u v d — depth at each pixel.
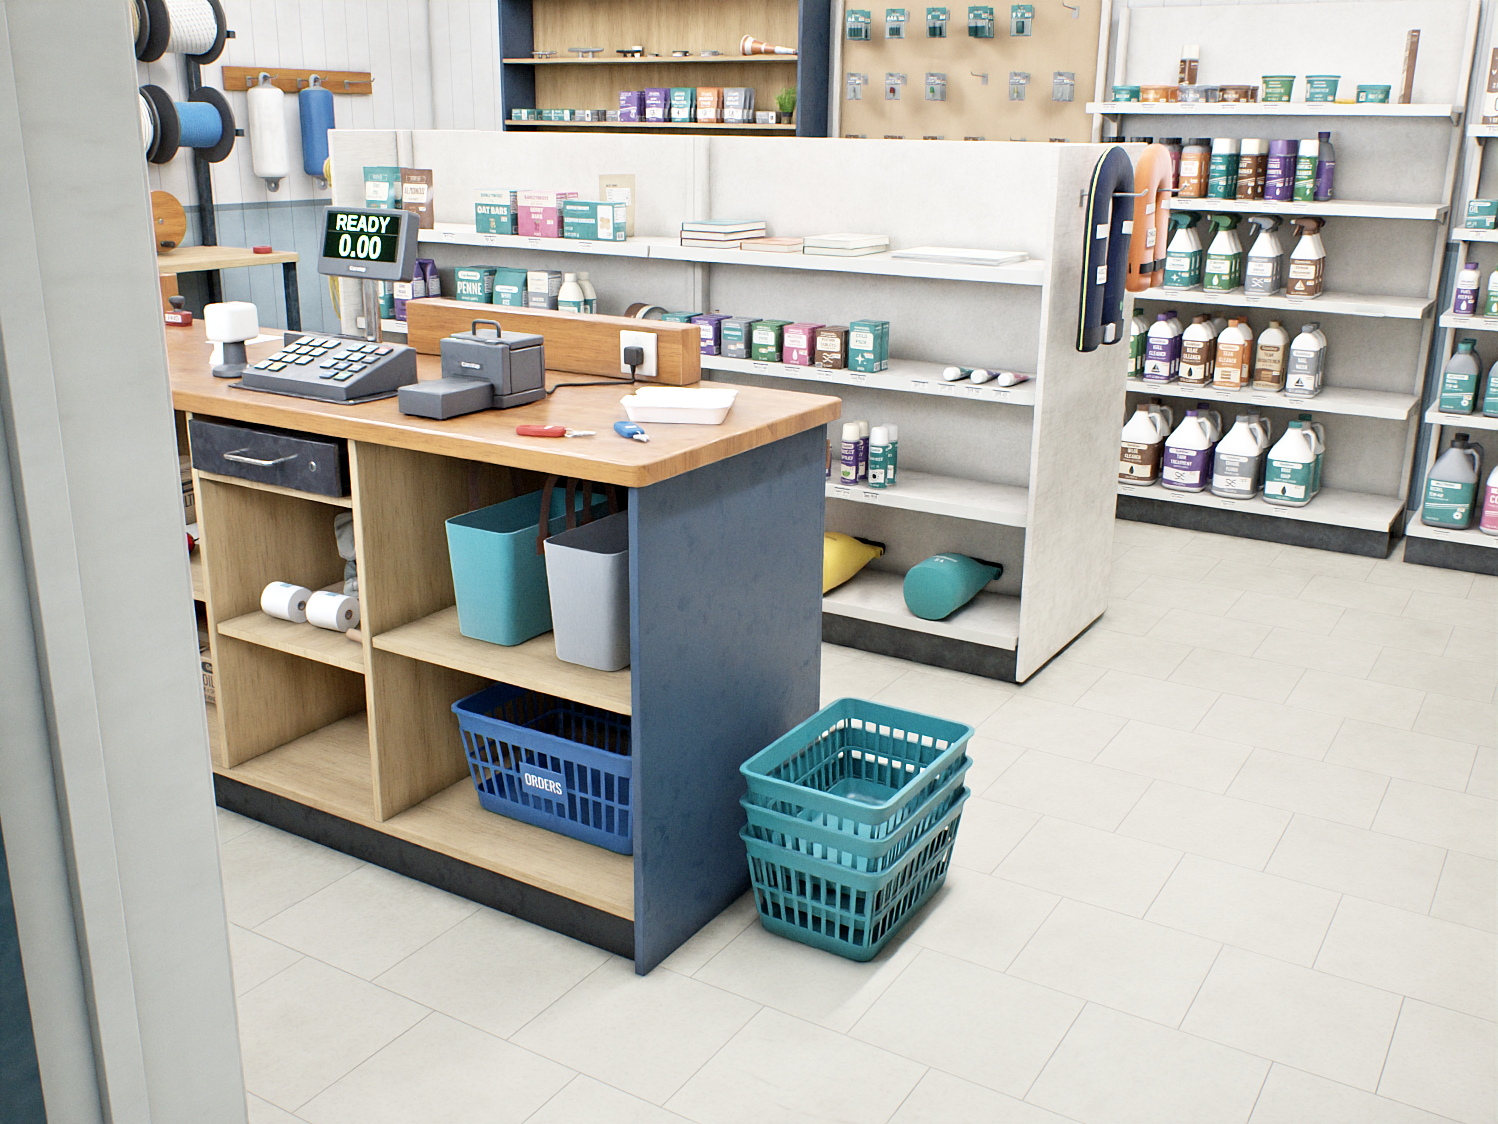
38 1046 0.868
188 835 0.940
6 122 0.750
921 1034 2.332
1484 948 2.597
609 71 6.540
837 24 5.866
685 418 2.475
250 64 6.189
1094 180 3.383
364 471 2.566
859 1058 2.270
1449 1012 2.408
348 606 2.832
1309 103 4.751
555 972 2.488
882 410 4.139
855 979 2.479
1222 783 3.235
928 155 3.879
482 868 2.671
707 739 2.534
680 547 2.357
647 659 2.326
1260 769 3.308
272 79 6.270
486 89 6.948
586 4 6.518
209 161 5.836
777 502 2.614
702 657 2.474
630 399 2.534
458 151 4.727
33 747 0.833
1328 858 2.909
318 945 2.559
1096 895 2.758
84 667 0.841
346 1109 2.139
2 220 0.757
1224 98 4.875
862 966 2.517
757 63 6.140
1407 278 5.016
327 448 2.545
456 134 4.714
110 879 0.880
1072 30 5.407
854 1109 2.153
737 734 2.624
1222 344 5.072
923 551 4.180
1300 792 3.196
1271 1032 2.348
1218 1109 2.163
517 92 6.681
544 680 2.454
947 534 4.126
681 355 2.808
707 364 4.076
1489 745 3.452
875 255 3.861
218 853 0.974
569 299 4.299
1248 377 5.195
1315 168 4.795
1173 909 2.713
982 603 3.991
